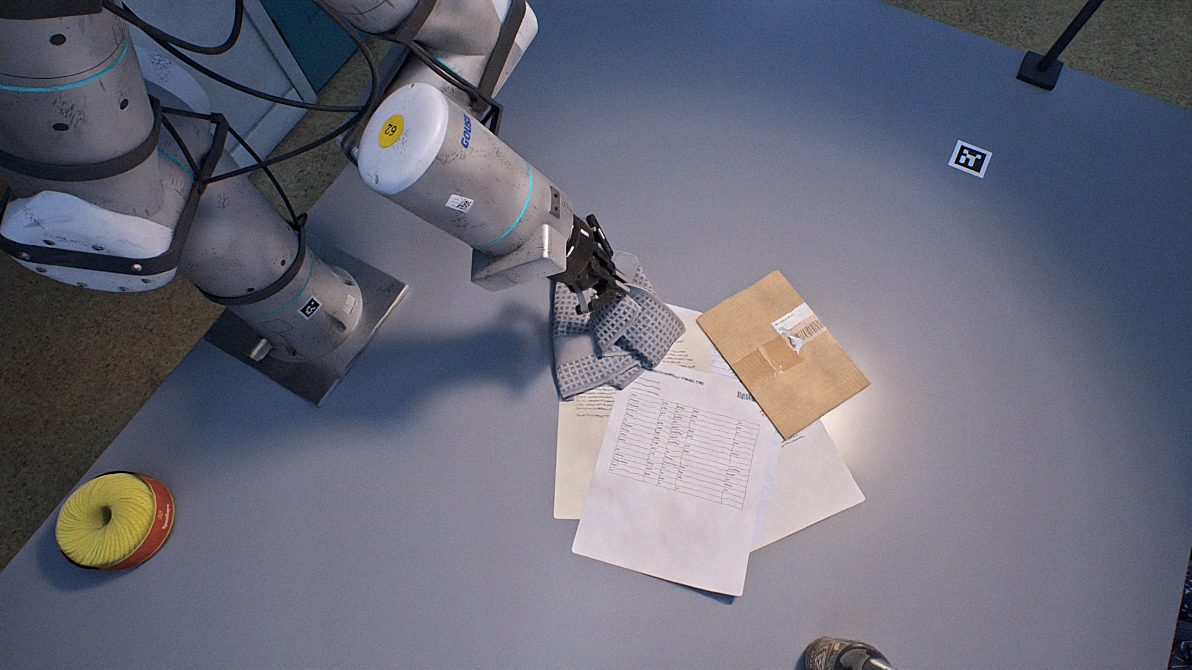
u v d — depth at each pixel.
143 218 0.518
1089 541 0.790
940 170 1.003
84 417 1.684
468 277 0.945
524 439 0.851
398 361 0.896
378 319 0.909
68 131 0.406
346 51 2.115
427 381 0.884
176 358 1.743
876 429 0.848
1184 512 0.801
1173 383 0.865
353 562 0.795
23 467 1.636
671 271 0.943
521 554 0.795
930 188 0.991
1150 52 2.099
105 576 0.793
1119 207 0.972
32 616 0.777
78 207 0.467
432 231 0.976
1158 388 0.863
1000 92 1.060
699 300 0.924
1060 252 0.944
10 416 1.688
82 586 0.789
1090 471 0.822
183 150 0.546
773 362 0.874
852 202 0.983
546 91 1.077
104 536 0.744
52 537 0.812
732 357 0.883
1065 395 0.861
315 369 0.881
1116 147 1.014
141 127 0.454
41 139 0.405
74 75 0.375
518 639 0.759
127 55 0.406
